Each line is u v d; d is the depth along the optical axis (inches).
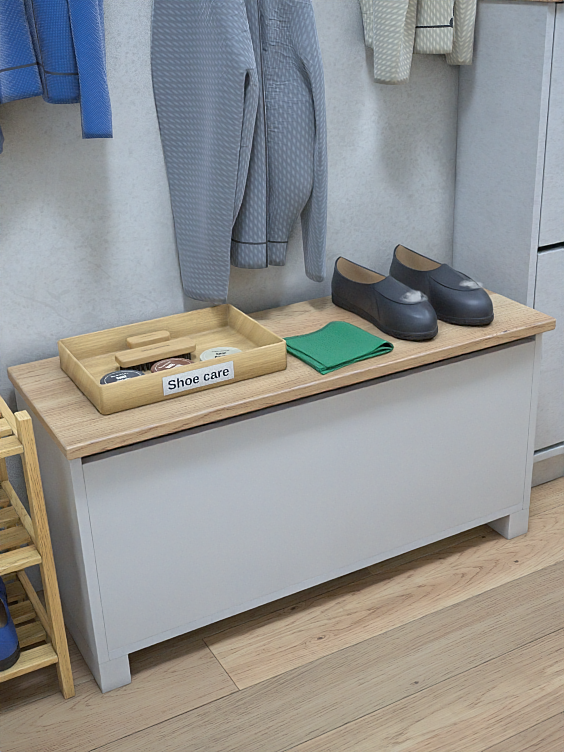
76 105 62.48
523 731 58.80
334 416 64.24
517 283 75.15
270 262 69.50
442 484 71.36
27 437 55.01
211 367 60.34
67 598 66.52
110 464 57.38
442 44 67.34
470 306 68.16
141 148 65.54
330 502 66.72
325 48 69.45
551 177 71.48
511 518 76.40
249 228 66.61
